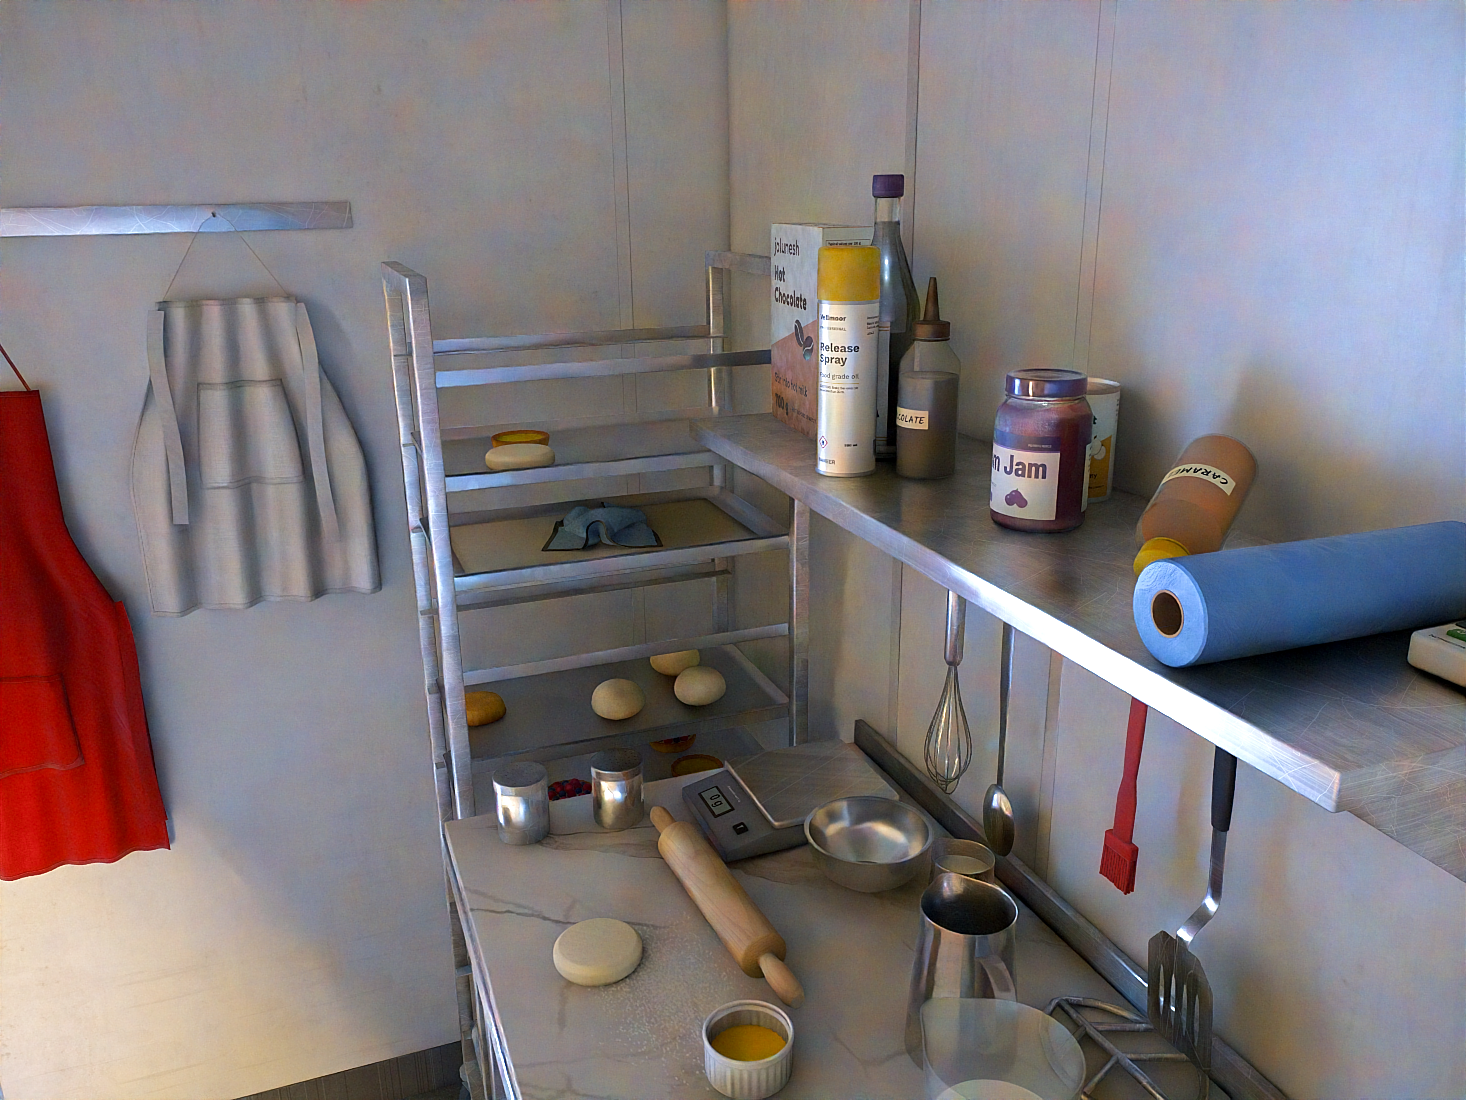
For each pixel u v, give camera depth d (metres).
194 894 2.069
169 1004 2.110
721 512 1.954
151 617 1.911
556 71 1.897
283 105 1.770
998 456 1.020
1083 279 1.178
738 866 1.475
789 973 1.214
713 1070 1.107
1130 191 1.098
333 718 2.069
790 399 1.460
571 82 1.910
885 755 1.706
